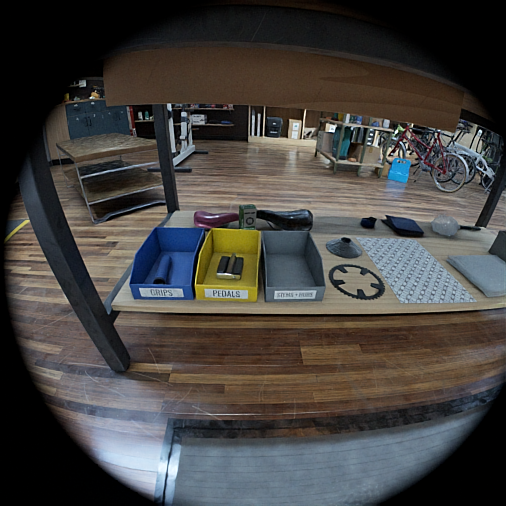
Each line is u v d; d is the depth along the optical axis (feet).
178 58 1.474
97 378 2.092
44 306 2.748
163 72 1.519
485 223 4.112
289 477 1.578
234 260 2.463
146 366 2.272
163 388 2.105
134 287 1.935
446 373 2.360
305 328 2.833
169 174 3.391
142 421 1.834
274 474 1.593
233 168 9.188
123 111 12.927
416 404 2.082
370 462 1.663
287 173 9.032
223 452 1.698
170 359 2.368
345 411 2.037
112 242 4.167
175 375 2.228
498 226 6.371
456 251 3.149
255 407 2.037
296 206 6.172
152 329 2.662
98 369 2.172
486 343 2.694
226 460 1.654
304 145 15.635
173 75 1.538
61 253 1.357
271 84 1.617
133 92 1.574
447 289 2.401
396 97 1.677
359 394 2.177
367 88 1.643
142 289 1.952
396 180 9.503
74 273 1.482
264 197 6.595
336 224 3.581
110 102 1.593
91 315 1.686
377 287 2.358
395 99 1.686
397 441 1.791
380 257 2.858
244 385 2.205
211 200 6.156
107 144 5.019
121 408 1.897
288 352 2.543
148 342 2.511
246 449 1.733
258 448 1.746
